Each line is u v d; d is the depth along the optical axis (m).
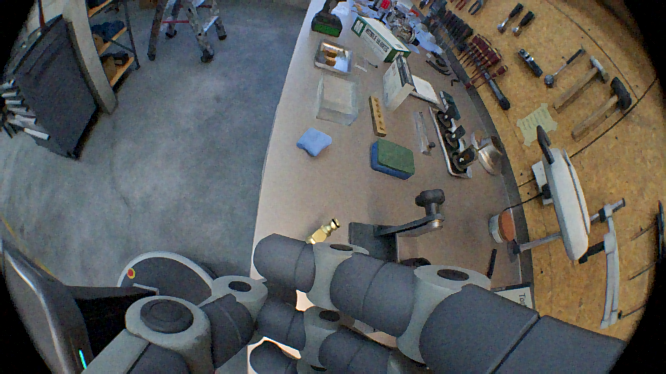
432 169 0.514
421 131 0.549
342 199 0.387
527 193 0.541
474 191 0.553
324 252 0.068
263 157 1.349
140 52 1.309
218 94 1.430
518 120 0.601
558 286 0.324
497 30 0.655
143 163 1.017
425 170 0.502
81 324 0.070
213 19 1.404
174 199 1.026
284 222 0.332
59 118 0.469
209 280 0.731
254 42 1.837
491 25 0.684
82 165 0.779
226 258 1.013
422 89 0.660
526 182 0.556
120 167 0.933
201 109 1.327
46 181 0.531
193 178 1.122
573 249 0.137
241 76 1.581
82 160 0.788
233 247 1.053
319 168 0.398
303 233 0.335
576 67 0.304
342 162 0.422
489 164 0.623
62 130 0.522
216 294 0.069
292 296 0.095
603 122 0.233
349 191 0.399
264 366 0.068
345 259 0.066
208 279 0.731
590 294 0.188
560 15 0.289
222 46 1.672
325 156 0.414
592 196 0.280
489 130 0.763
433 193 0.269
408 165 0.440
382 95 0.575
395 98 0.511
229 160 1.256
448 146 0.585
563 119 0.402
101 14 1.253
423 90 0.659
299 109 0.444
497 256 0.482
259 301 0.074
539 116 0.504
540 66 0.470
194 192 1.092
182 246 0.942
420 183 0.476
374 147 0.450
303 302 0.286
